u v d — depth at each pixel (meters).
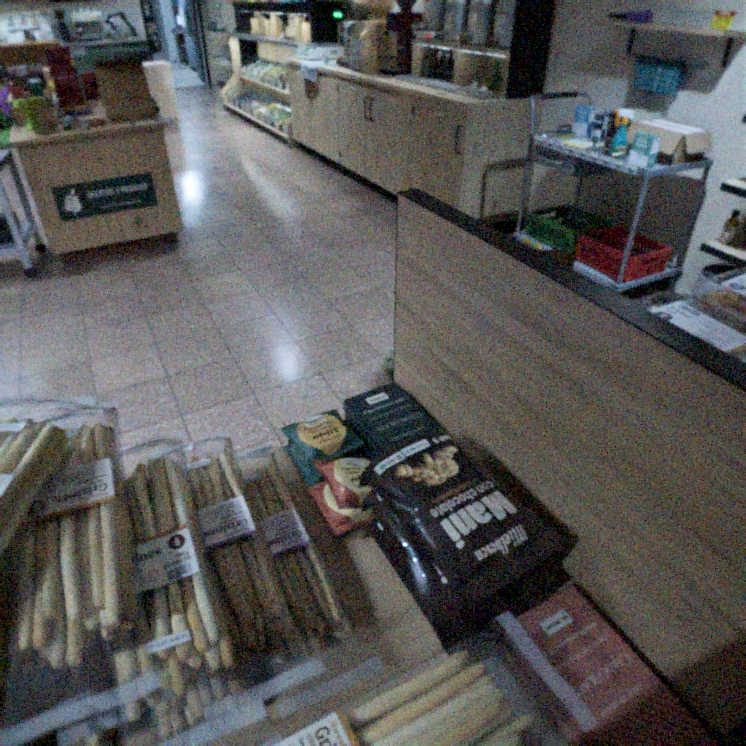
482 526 0.441
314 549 0.520
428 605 0.442
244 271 3.375
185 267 3.431
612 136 2.583
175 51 13.603
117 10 8.921
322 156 5.498
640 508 0.395
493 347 0.506
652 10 2.628
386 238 3.803
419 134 3.745
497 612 0.436
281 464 0.657
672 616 0.393
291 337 2.743
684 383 0.334
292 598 0.472
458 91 3.450
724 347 0.507
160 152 3.388
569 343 0.416
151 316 2.923
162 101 6.854
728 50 2.367
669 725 0.377
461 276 0.521
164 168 3.449
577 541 0.472
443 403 0.623
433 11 3.740
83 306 3.022
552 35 3.213
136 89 3.437
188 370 2.511
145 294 3.134
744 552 0.325
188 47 11.965
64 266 3.467
